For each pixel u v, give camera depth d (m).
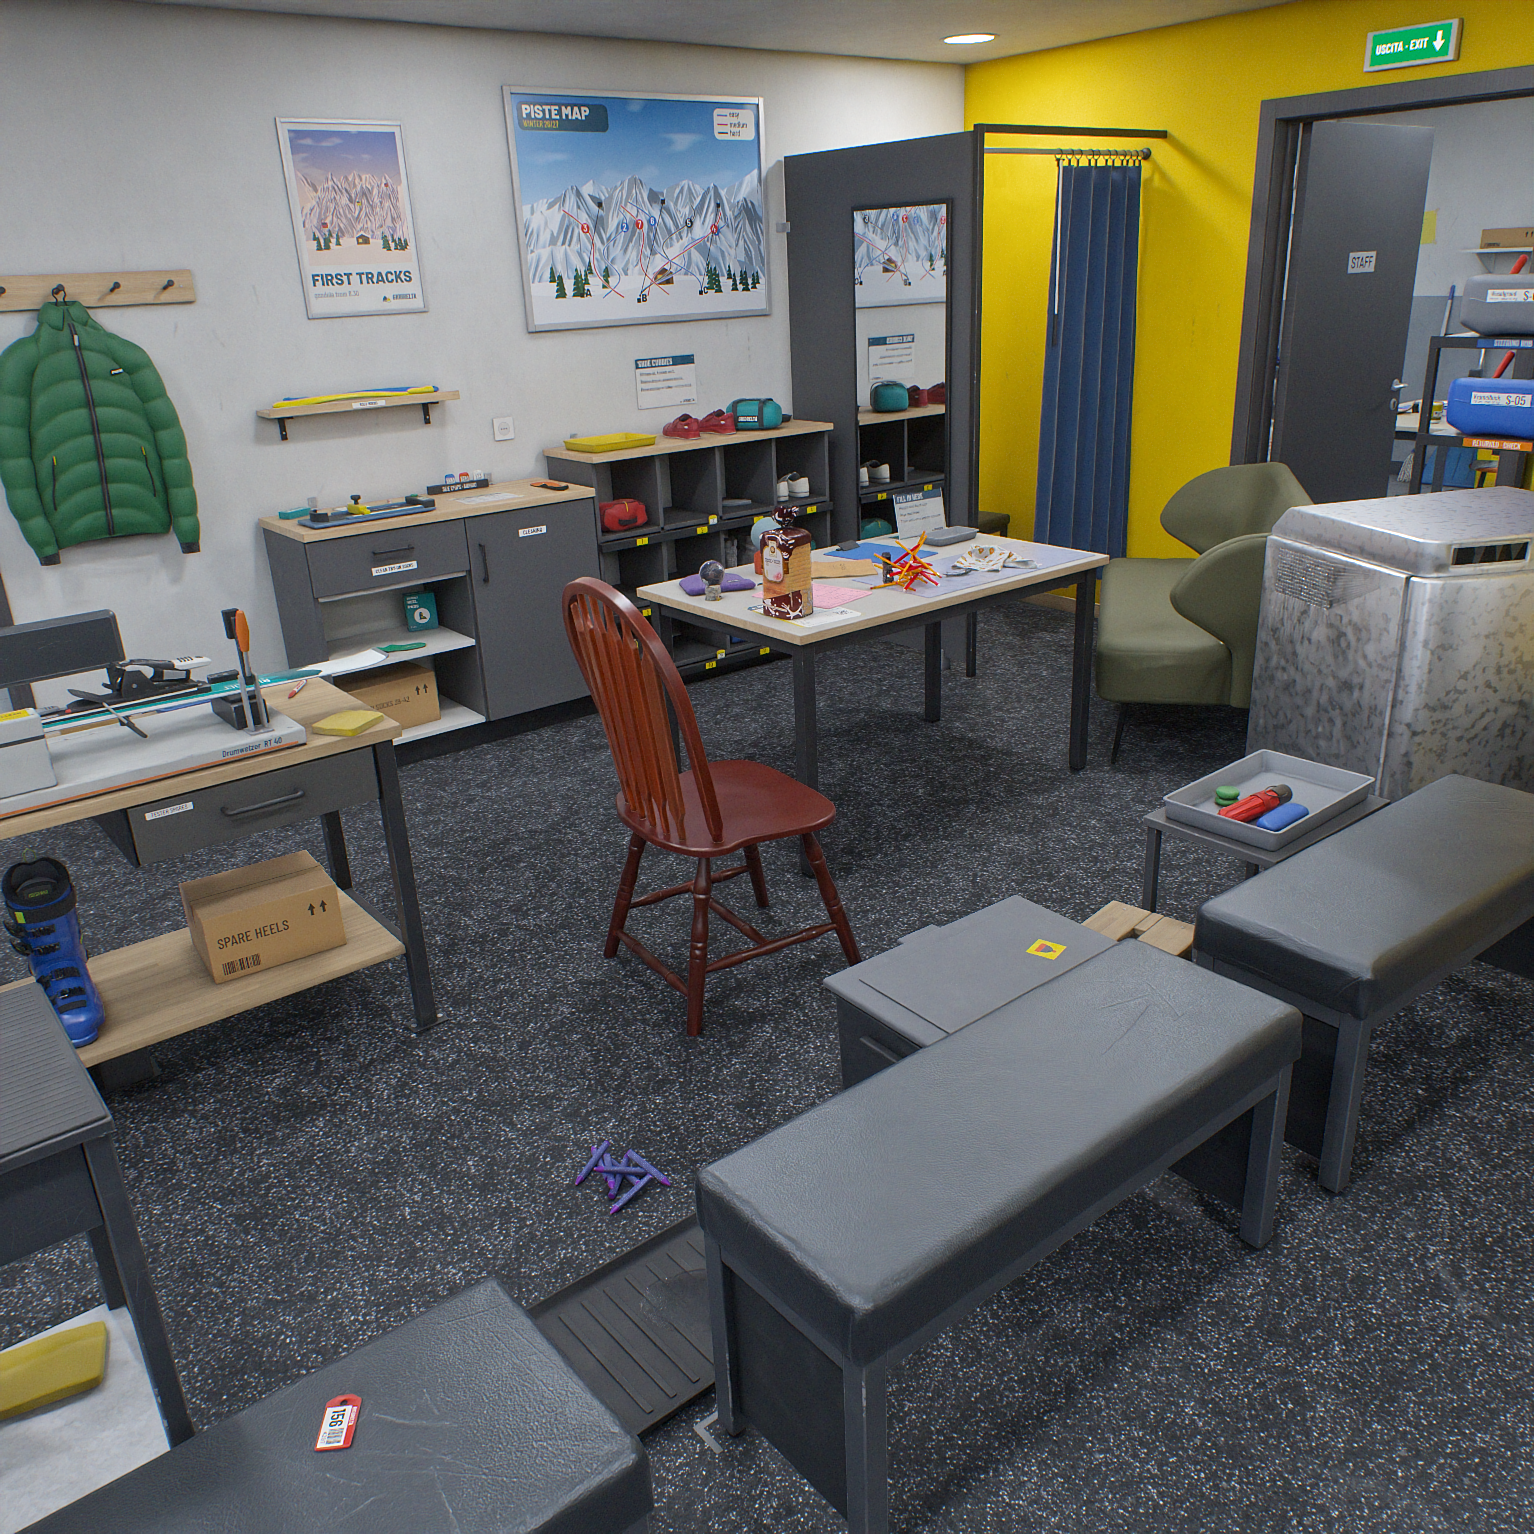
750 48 5.296
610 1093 2.810
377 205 4.542
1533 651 3.251
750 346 5.684
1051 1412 1.993
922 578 3.901
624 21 4.598
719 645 5.609
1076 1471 1.895
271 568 4.602
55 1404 1.635
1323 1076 2.373
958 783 4.371
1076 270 5.316
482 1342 1.524
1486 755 3.335
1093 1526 1.813
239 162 4.237
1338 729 3.516
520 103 4.752
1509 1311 2.142
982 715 5.002
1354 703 3.440
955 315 4.998
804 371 5.767
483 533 4.633
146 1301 1.450
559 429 5.213
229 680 2.802
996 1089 1.941
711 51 5.190
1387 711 3.331
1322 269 5.312
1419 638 3.200
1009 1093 1.931
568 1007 3.145
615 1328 2.179
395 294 4.663
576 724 5.098
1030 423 6.264
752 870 3.505
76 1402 1.637
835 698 5.268
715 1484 1.900
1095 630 6.046
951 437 5.181
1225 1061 1.998
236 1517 1.319
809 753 3.605
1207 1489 1.859
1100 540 5.847
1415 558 3.176
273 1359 2.154
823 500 5.689
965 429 5.112
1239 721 4.823
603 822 4.186
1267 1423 1.959
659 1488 1.897
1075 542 5.808
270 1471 1.369
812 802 3.117
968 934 2.619
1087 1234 2.349
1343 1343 2.094
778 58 5.390
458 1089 2.847
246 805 2.661
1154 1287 2.223
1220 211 5.225
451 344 4.842
